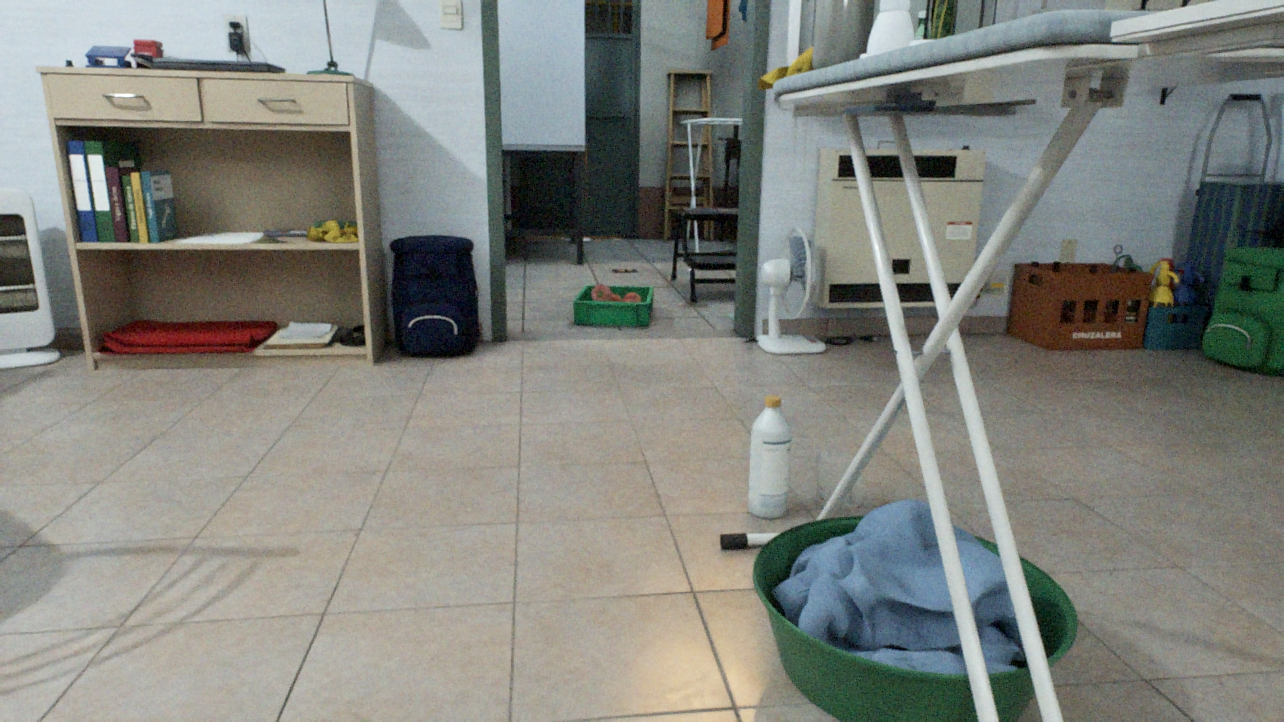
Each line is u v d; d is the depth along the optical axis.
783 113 3.197
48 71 2.533
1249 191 3.165
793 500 1.849
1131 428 2.363
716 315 3.826
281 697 1.178
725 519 1.750
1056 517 1.787
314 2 2.894
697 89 6.576
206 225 3.010
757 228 3.287
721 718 1.147
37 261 2.809
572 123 5.098
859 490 1.908
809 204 3.299
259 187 3.002
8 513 1.738
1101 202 3.458
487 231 3.162
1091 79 0.820
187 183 2.968
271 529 1.678
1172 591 1.498
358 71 2.966
